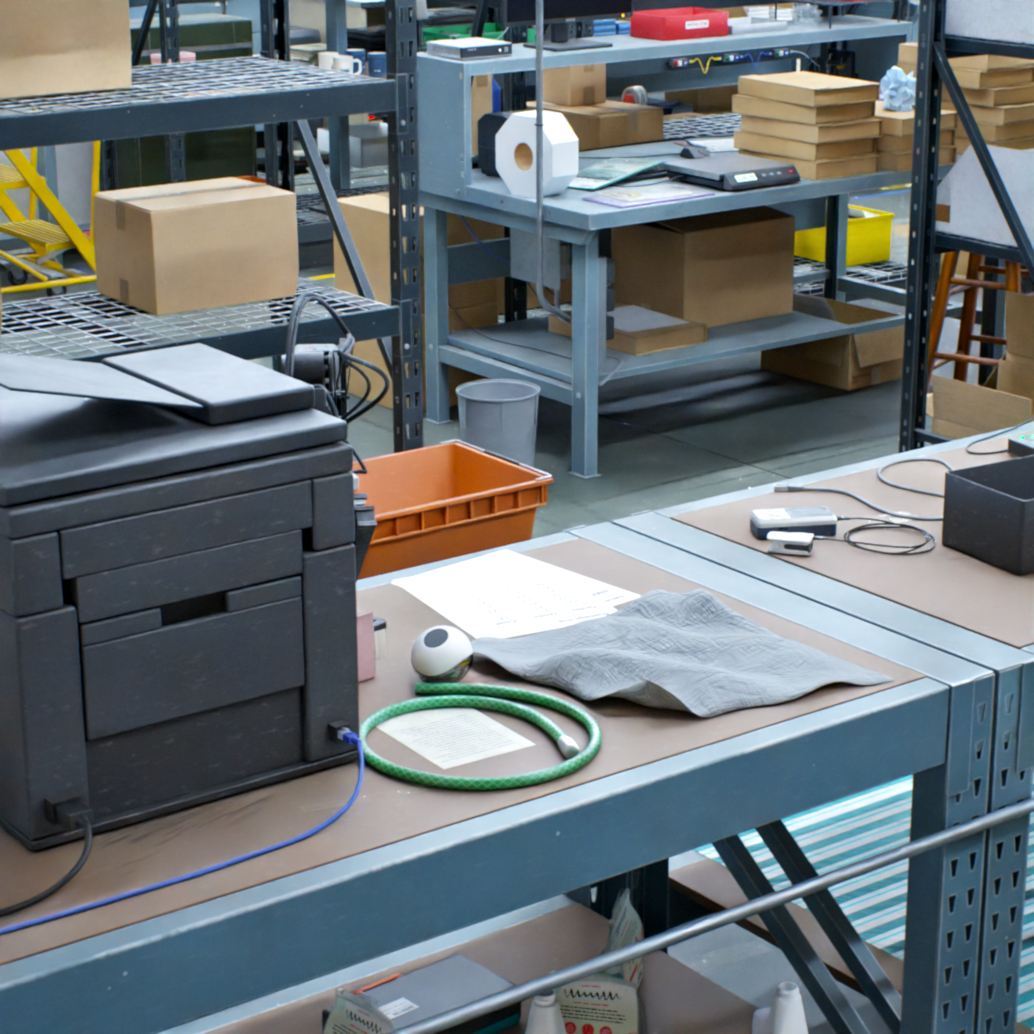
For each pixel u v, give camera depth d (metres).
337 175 10.428
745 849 3.432
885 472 3.839
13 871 2.472
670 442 7.297
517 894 2.609
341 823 2.581
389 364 5.859
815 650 3.017
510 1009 3.338
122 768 2.559
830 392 7.864
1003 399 6.521
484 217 7.051
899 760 2.936
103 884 2.443
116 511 2.464
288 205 5.776
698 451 7.201
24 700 2.454
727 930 4.262
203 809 2.617
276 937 2.424
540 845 2.611
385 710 2.851
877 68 8.172
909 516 3.602
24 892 2.427
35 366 2.643
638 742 2.791
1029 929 3.613
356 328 5.680
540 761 2.739
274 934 2.422
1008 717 3.043
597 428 7.451
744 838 3.920
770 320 7.659
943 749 2.981
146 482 2.489
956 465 3.876
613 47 7.336
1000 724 3.037
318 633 2.655
